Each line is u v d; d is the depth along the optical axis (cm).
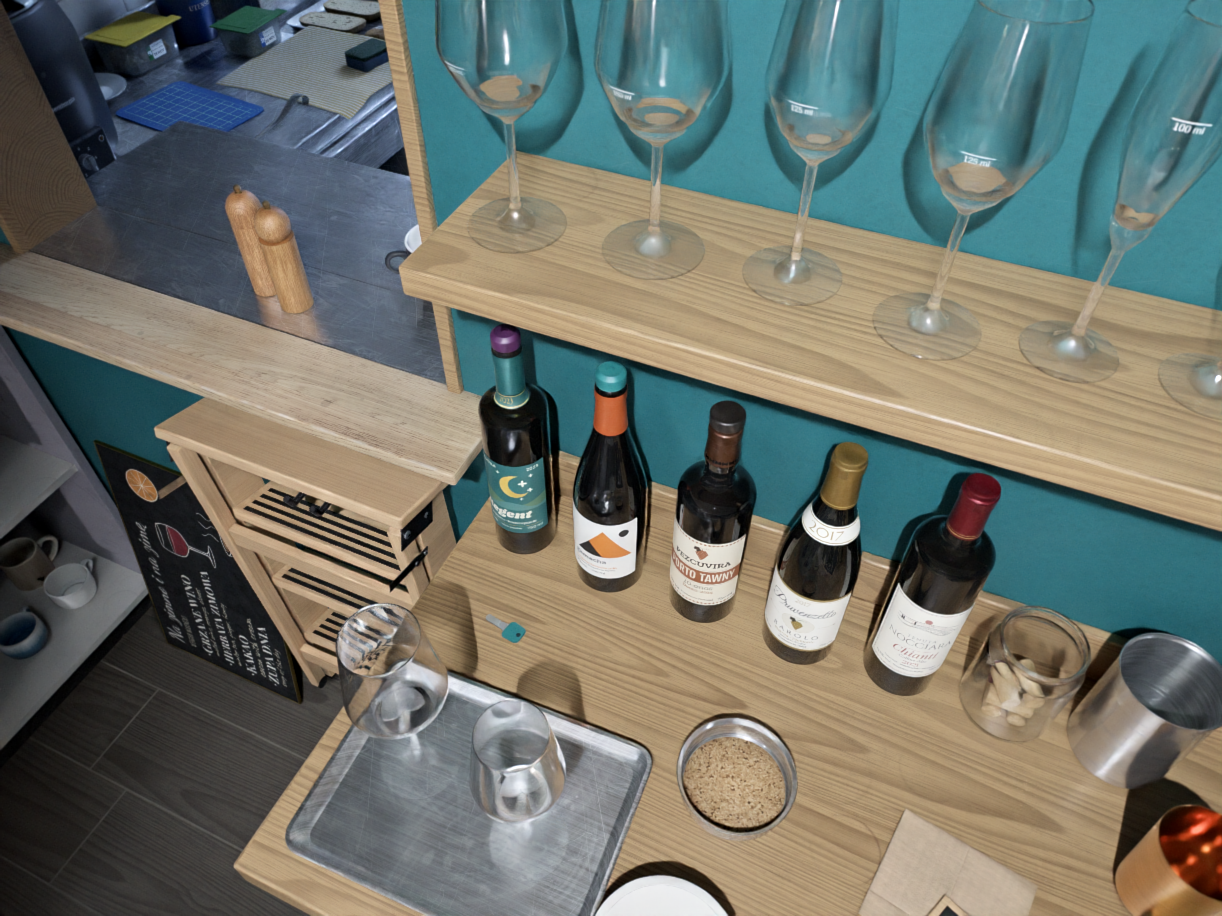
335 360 113.4
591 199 75.9
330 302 121.5
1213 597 83.5
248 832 174.3
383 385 110.2
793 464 94.7
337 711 191.4
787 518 100.9
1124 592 87.6
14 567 191.9
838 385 60.1
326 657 166.0
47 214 131.4
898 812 86.5
